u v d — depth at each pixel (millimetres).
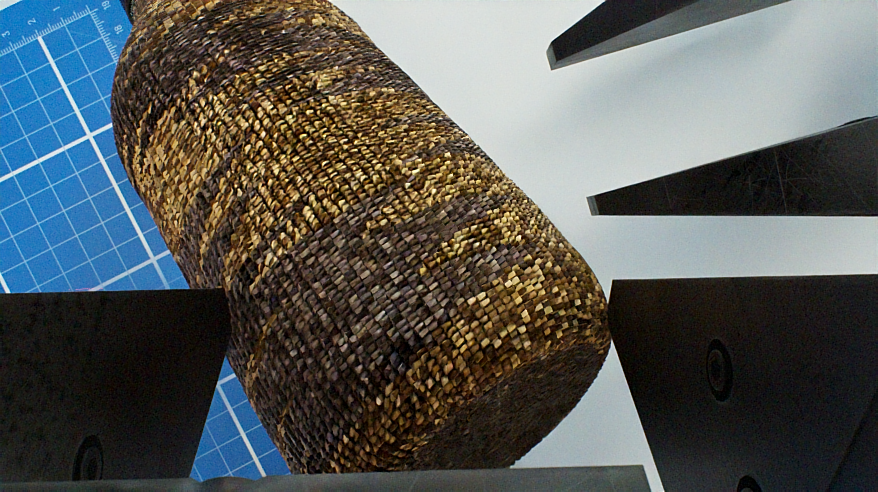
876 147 140
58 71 265
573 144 276
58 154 264
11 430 71
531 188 274
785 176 151
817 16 282
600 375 273
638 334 135
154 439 109
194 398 129
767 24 281
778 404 83
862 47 282
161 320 113
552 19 277
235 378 264
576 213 275
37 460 76
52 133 264
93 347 89
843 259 278
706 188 162
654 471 272
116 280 263
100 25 267
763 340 86
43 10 266
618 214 176
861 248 279
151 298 109
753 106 279
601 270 274
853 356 68
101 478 90
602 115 277
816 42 281
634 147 277
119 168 265
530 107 275
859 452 68
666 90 278
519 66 276
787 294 80
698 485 107
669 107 278
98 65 266
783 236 278
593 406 272
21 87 265
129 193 265
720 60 280
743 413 92
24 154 264
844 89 281
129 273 264
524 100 275
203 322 135
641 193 172
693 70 279
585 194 275
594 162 276
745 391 91
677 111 278
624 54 278
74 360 84
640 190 172
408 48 274
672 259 276
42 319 77
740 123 279
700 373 105
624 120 277
